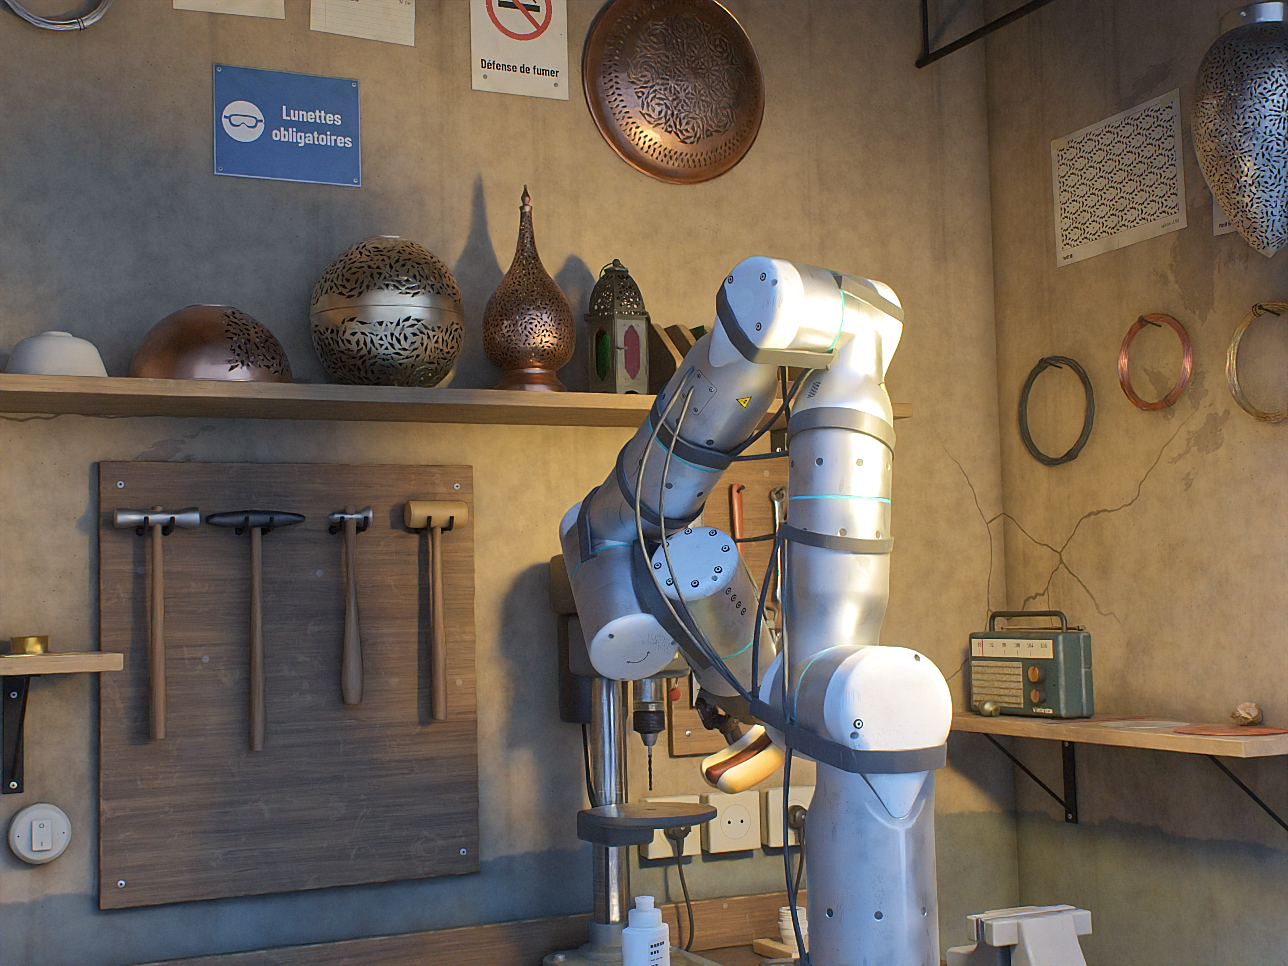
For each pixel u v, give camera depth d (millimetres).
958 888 2707
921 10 2804
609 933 2294
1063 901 2658
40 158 2191
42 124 2195
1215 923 2372
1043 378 2708
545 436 2461
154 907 2182
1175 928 2441
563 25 2520
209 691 2213
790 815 2531
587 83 2521
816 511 1699
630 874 2467
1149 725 2316
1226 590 2356
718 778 2014
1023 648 2525
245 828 2220
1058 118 2682
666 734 2509
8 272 2164
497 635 2407
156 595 2159
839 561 1686
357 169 2368
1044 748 2700
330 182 2350
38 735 2138
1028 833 2735
